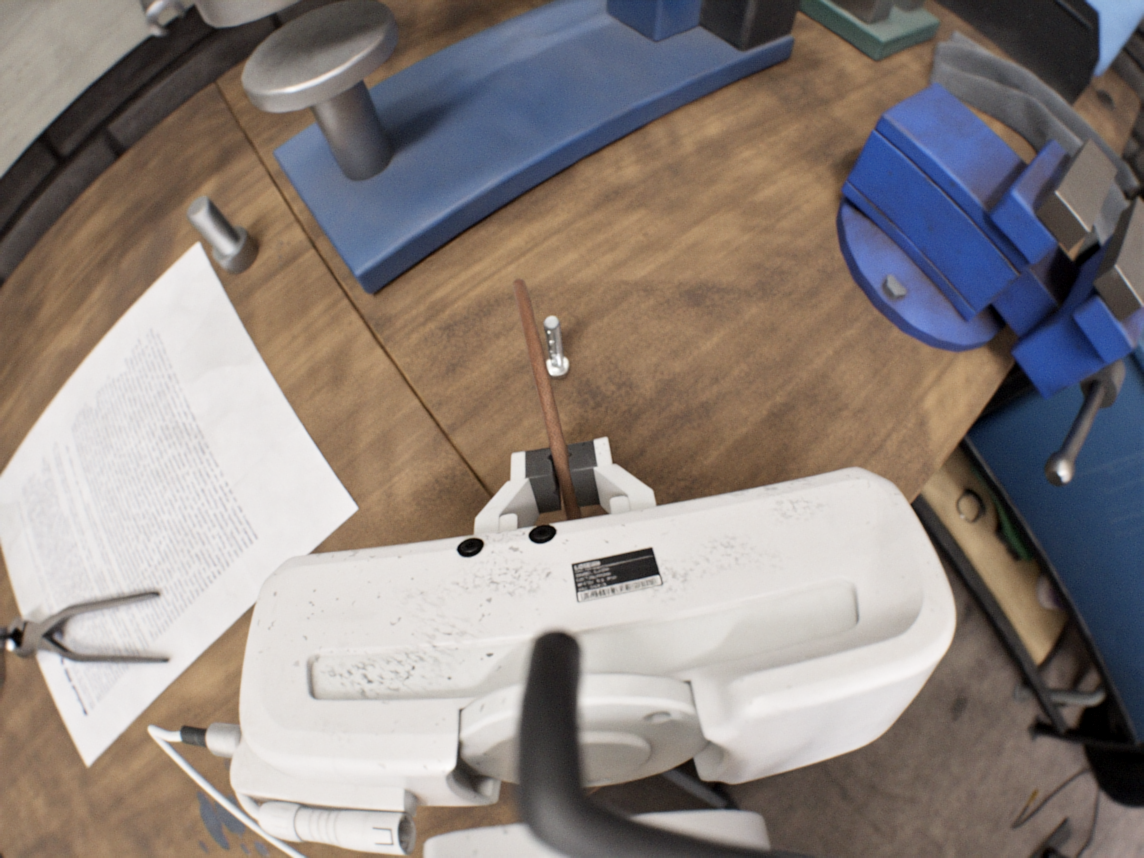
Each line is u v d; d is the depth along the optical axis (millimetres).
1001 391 649
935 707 1016
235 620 272
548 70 346
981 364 305
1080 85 361
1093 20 334
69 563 279
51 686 250
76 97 303
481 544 157
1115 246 175
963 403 298
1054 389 251
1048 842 823
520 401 305
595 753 113
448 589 145
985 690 1013
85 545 283
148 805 231
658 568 140
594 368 310
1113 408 464
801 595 128
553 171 340
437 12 424
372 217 310
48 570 277
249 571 279
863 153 277
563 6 374
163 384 316
